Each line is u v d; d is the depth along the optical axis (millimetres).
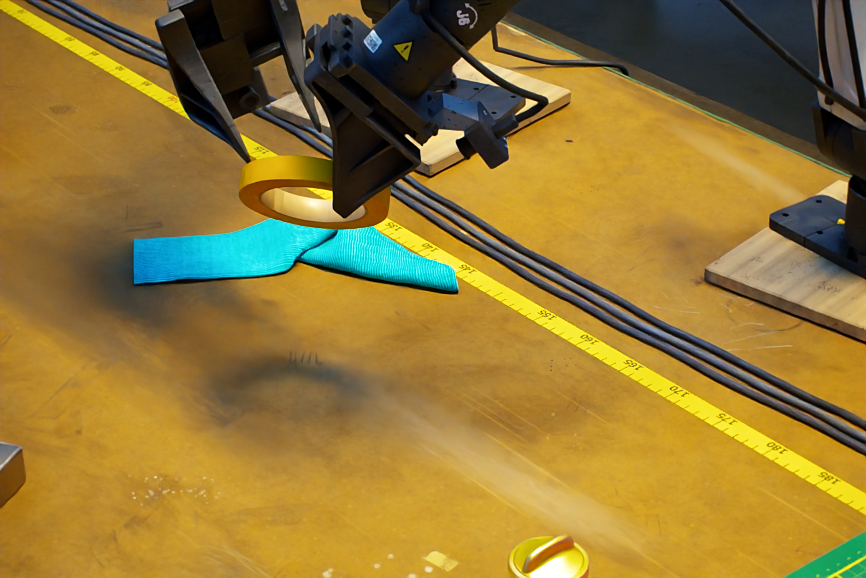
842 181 1854
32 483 1499
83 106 2053
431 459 1516
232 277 1753
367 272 1740
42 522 1458
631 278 1740
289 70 1594
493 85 2019
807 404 1560
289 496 1479
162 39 1541
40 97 2073
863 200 1681
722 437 1534
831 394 1582
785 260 1732
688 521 1446
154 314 1702
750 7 4539
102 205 1870
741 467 1501
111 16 2251
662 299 1709
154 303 1718
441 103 1456
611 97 2050
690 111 2019
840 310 1660
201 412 1575
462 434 1544
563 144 1961
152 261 1766
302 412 1573
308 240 1772
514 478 1494
